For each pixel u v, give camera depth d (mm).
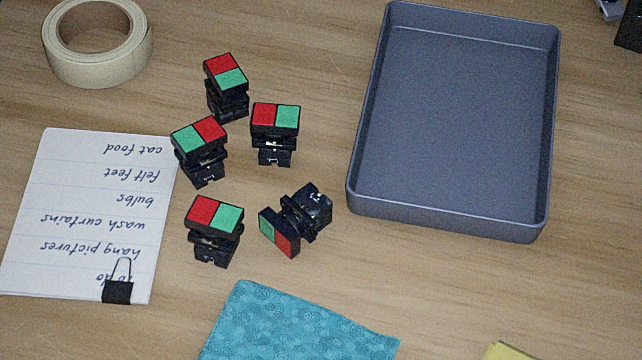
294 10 1091
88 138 965
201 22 1075
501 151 976
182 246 901
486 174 958
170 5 1089
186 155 897
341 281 884
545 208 898
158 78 1024
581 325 866
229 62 964
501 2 1111
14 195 929
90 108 996
